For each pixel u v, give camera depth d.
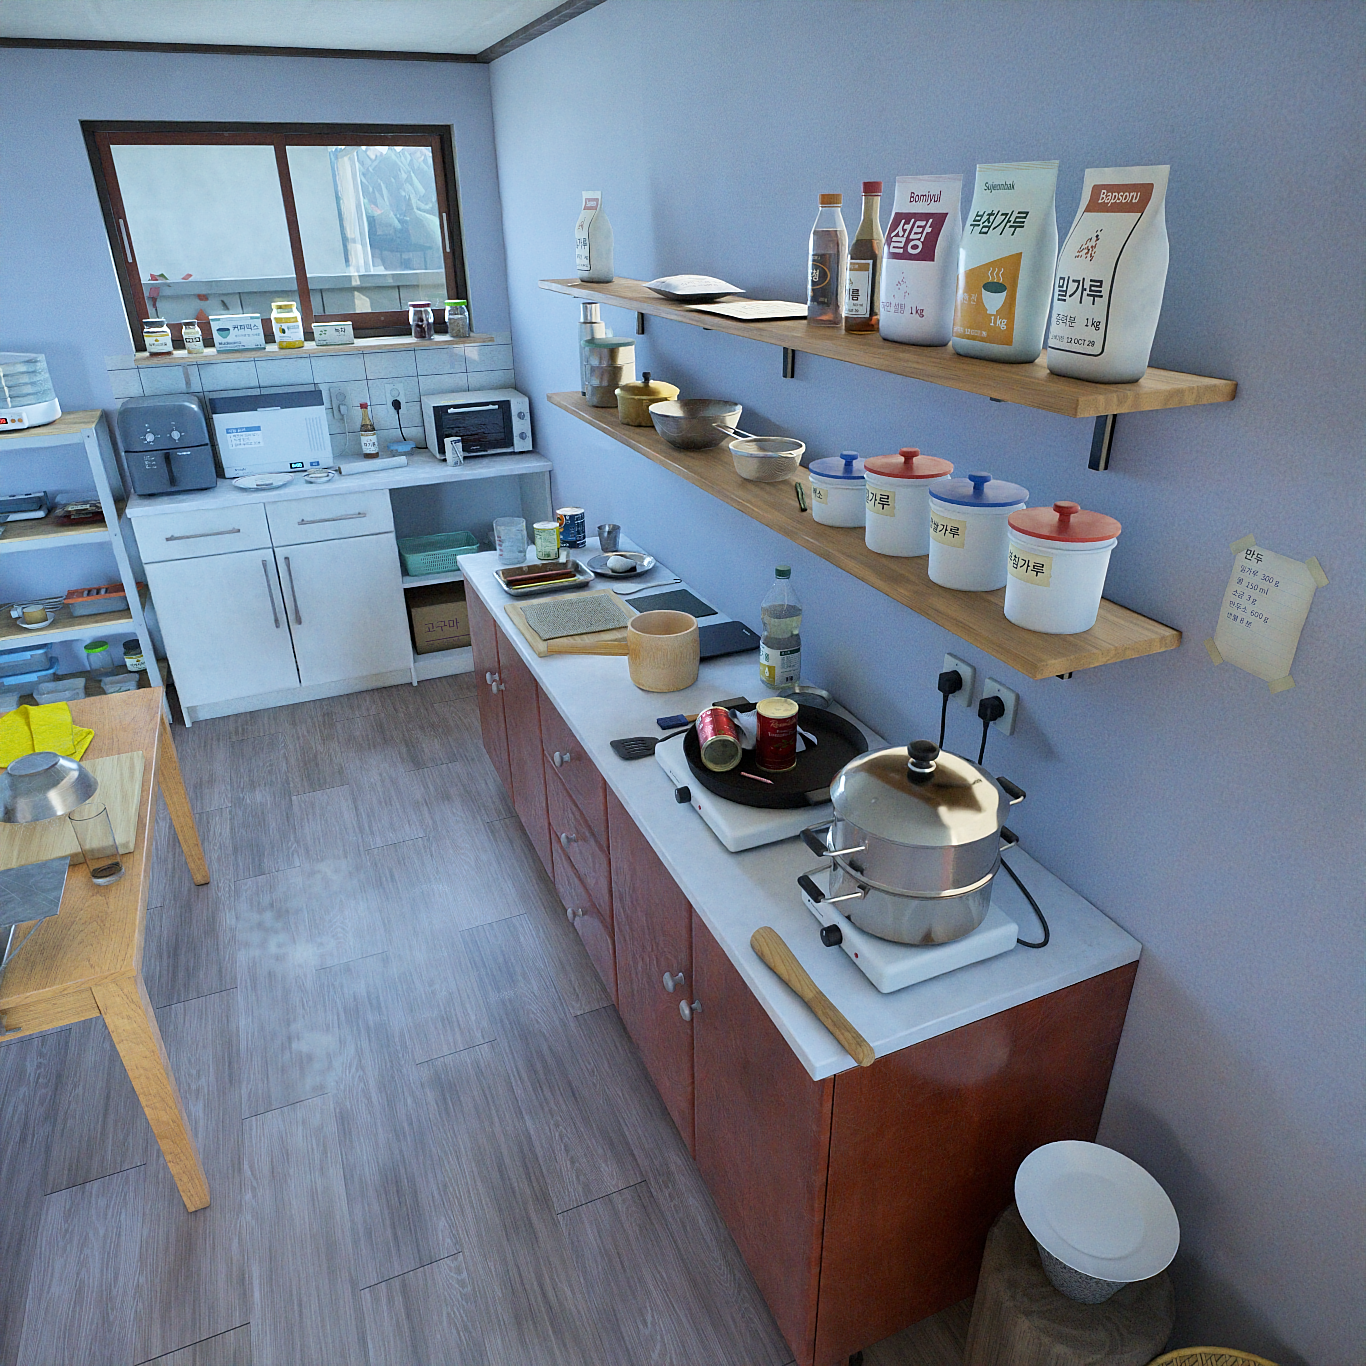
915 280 1.385
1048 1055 1.446
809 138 1.834
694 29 2.162
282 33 3.106
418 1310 1.761
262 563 3.582
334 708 3.888
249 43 3.282
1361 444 1.016
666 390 2.433
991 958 1.407
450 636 4.120
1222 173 1.100
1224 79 1.077
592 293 2.376
